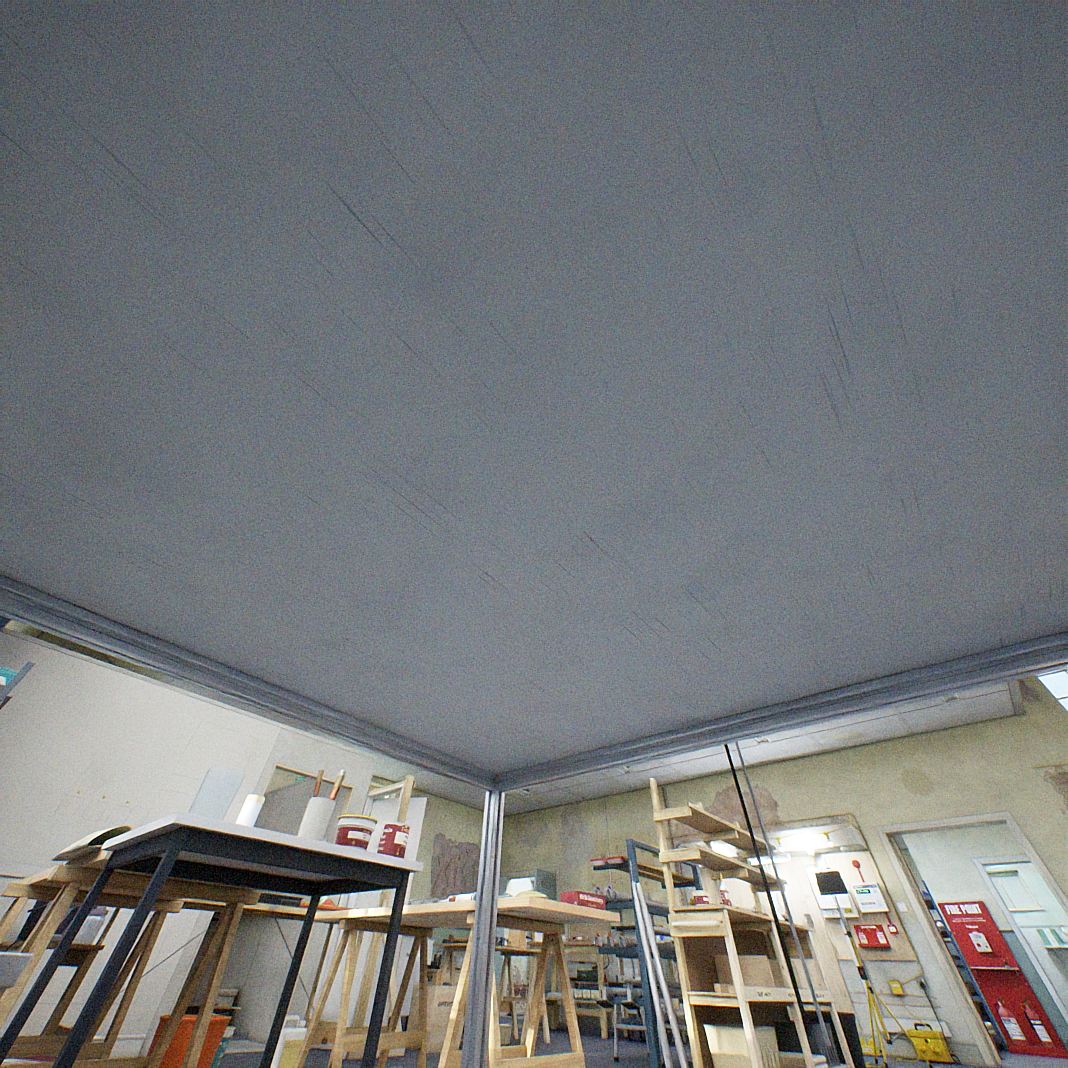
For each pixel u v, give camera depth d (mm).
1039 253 275
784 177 253
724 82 227
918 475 394
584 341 321
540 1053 4193
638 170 252
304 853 1190
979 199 257
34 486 436
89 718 3823
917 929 5472
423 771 8357
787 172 251
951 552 461
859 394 343
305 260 290
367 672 685
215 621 597
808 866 6449
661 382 341
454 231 276
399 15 214
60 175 262
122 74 231
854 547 461
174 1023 1588
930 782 6126
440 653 638
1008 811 5527
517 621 575
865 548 461
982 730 6080
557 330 316
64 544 495
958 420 356
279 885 1517
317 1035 2481
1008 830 6993
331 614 577
